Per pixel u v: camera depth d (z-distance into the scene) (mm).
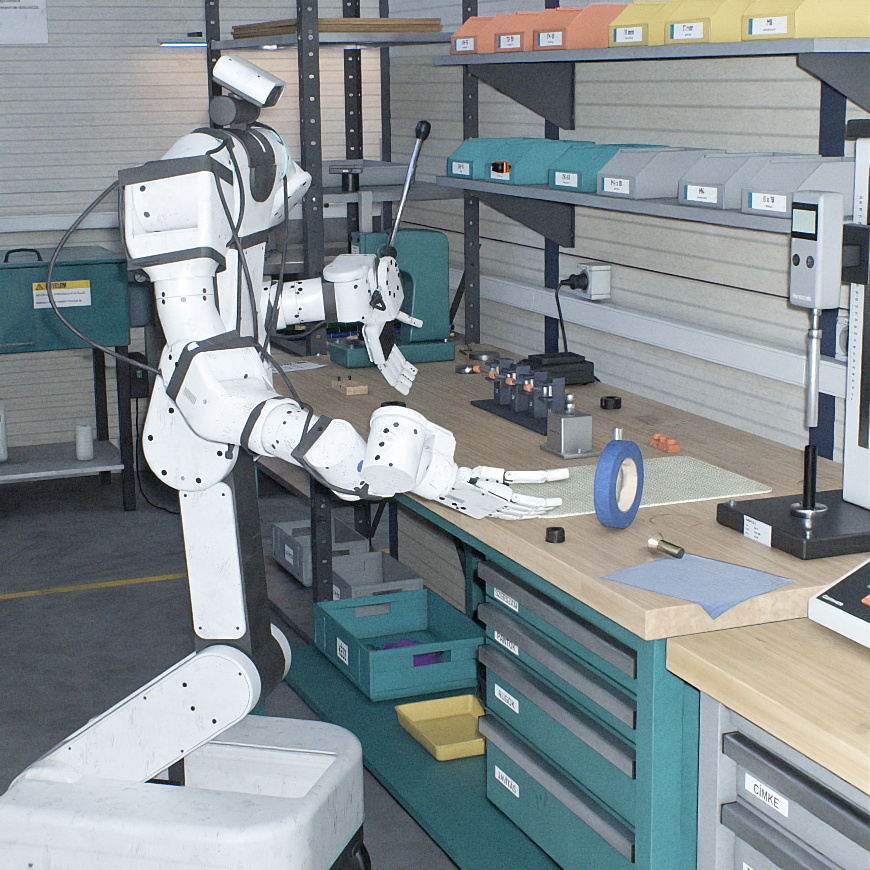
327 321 3079
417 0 4739
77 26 6556
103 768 2935
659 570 2282
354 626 4149
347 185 4221
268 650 2923
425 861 3450
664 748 2202
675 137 3497
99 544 5858
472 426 3249
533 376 3255
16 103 6525
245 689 2831
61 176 6640
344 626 4139
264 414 2405
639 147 3320
